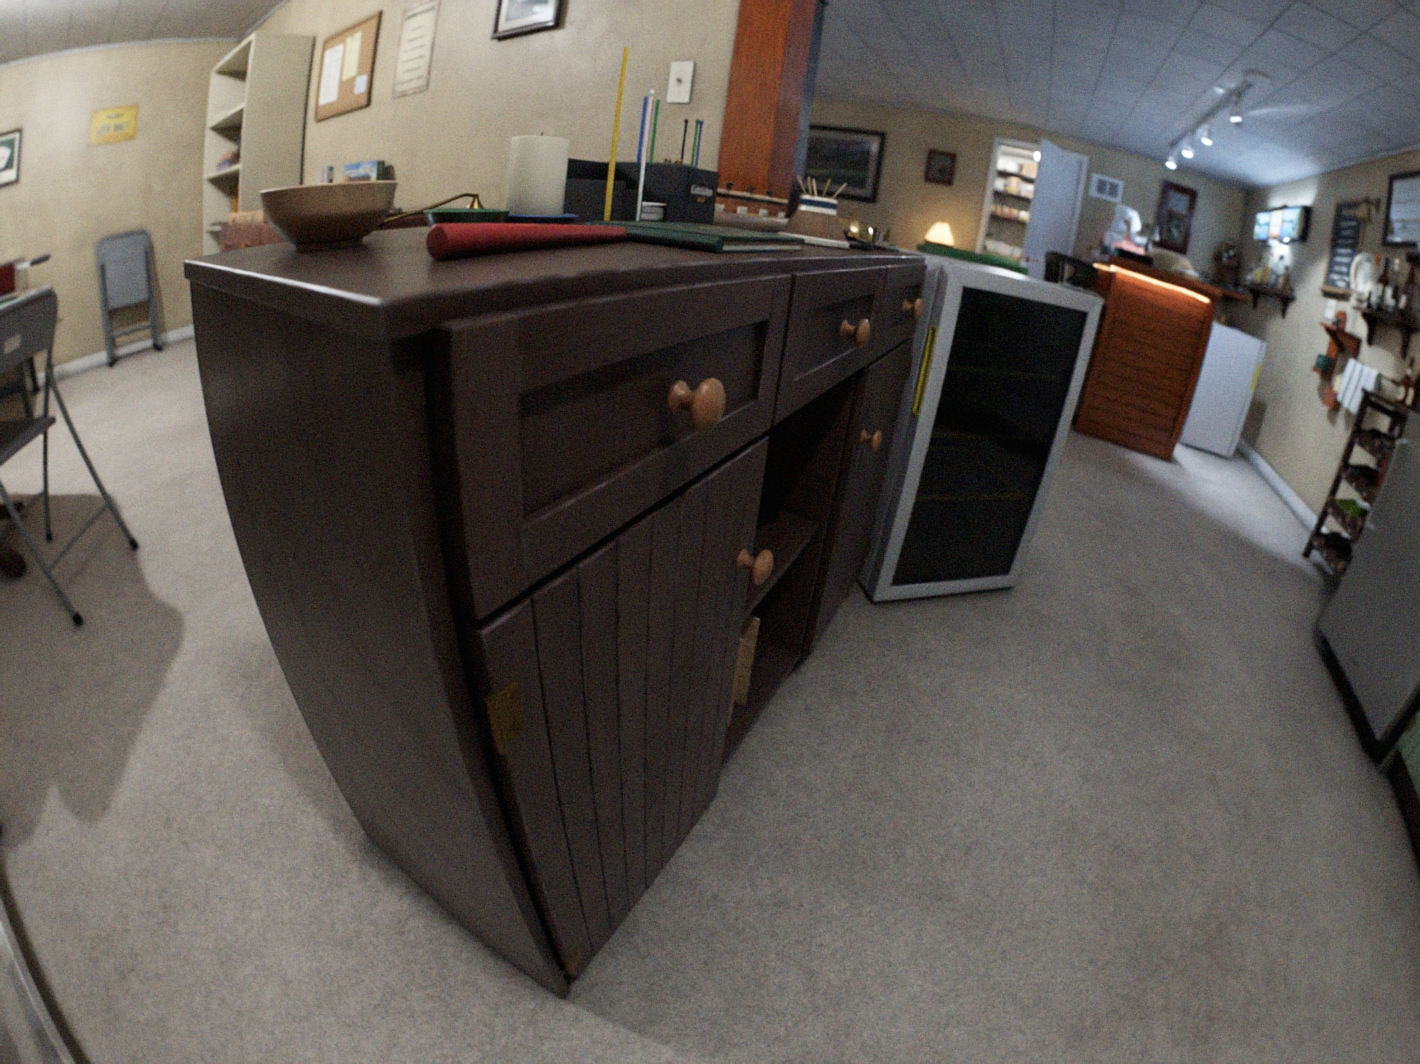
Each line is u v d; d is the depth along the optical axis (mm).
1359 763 879
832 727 1103
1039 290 1235
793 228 841
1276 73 1655
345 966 477
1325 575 1865
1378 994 295
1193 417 3313
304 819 668
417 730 338
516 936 470
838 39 3418
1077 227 4829
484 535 272
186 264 338
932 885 779
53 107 1271
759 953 659
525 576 309
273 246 403
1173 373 2869
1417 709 767
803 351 643
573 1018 521
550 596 334
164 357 2526
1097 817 891
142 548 1085
